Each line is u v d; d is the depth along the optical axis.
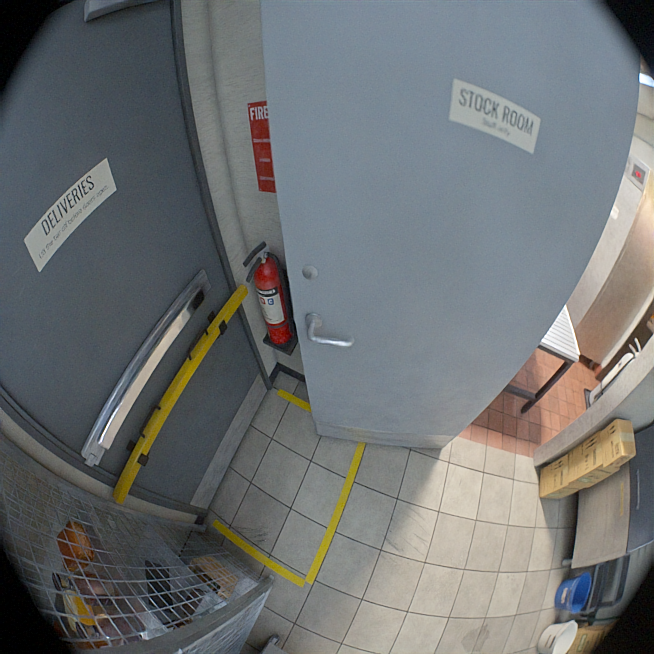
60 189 0.241
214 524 1.108
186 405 0.905
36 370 0.242
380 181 0.430
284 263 1.030
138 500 0.625
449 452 1.373
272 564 1.001
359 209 0.479
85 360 0.417
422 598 0.834
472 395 0.890
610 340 1.223
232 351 1.176
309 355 0.873
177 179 0.611
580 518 0.679
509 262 0.469
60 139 0.186
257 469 1.352
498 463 1.267
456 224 0.451
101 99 0.249
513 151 0.309
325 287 0.643
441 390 0.893
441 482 1.263
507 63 0.204
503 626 0.533
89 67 0.161
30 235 0.184
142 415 0.664
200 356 0.874
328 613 0.826
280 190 0.477
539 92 0.208
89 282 0.403
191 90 0.504
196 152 0.627
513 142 0.297
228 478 1.301
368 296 0.637
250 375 1.402
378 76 0.296
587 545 0.472
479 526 1.042
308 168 0.436
